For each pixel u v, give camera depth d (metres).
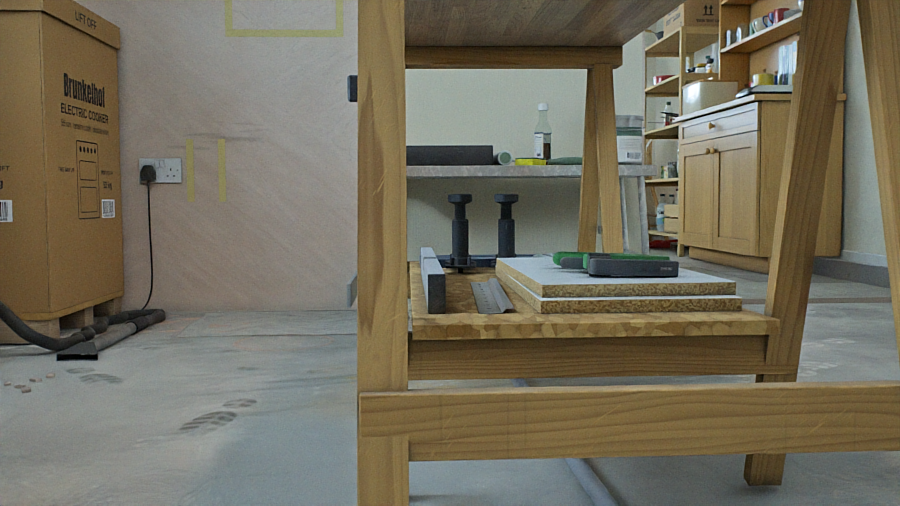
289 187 3.018
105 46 2.822
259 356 2.158
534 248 3.075
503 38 1.953
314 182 3.021
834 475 1.212
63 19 2.455
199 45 2.972
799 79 0.986
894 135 0.810
